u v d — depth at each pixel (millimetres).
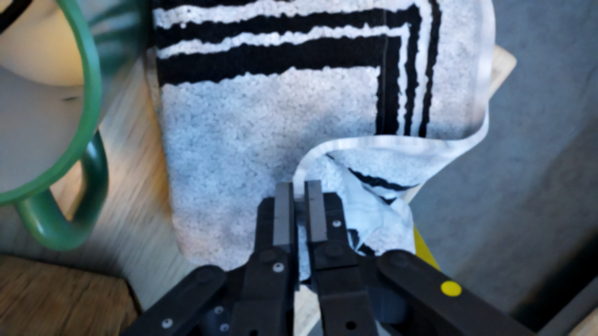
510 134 1253
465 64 218
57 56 193
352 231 208
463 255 1443
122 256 252
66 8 103
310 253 147
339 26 191
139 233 246
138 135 220
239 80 192
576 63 1178
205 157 198
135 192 234
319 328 1514
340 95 199
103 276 247
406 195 257
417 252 752
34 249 242
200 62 185
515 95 1199
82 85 198
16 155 144
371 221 203
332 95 198
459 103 223
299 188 167
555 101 1223
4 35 186
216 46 185
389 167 203
